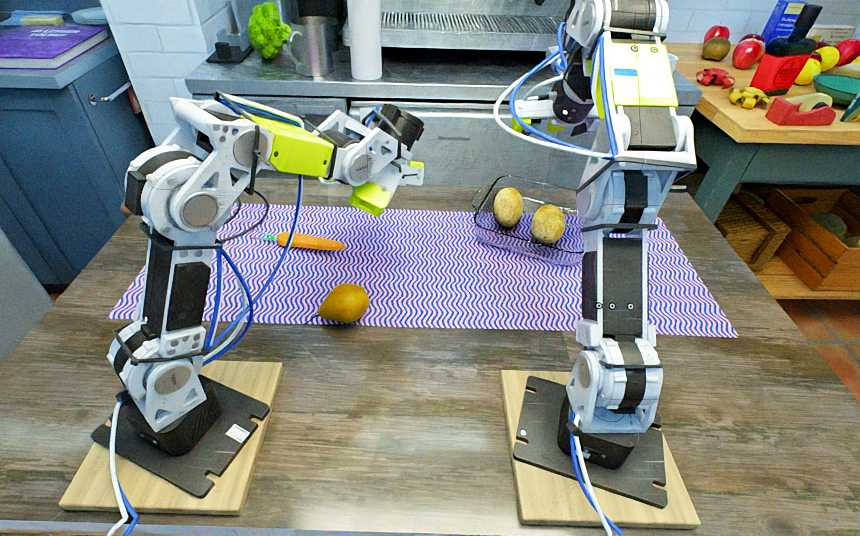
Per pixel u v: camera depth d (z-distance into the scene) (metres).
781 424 0.627
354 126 0.577
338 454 0.576
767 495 0.553
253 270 0.833
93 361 0.672
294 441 0.587
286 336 0.719
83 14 1.530
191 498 0.514
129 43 1.315
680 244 0.935
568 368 0.689
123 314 0.742
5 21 1.516
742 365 0.703
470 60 1.361
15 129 1.297
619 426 0.517
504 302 0.790
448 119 1.209
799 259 1.696
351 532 0.513
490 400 0.642
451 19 1.309
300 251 0.879
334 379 0.661
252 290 0.793
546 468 0.548
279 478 0.551
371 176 0.563
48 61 1.184
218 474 0.527
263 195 1.017
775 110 1.160
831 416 0.639
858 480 0.571
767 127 1.147
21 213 1.479
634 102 0.454
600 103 0.486
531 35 1.217
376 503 0.533
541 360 0.698
